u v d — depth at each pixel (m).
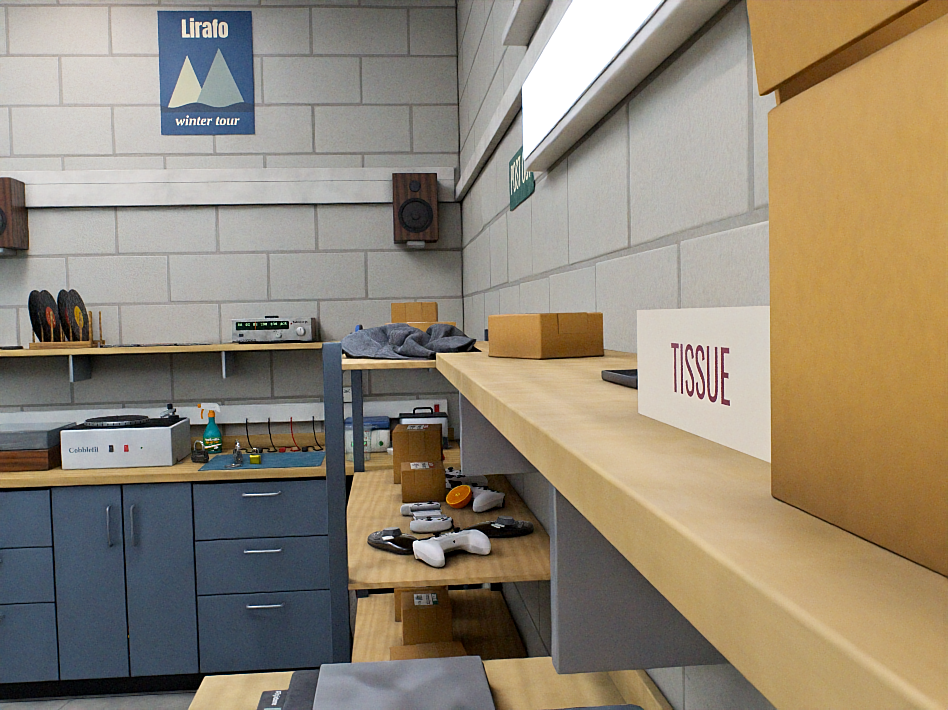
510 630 2.644
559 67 1.542
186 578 3.544
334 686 1.311
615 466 0.344
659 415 0.485
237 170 4.095
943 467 0.192
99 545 3.507
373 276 4.204
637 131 1.279
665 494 0.289
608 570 0.608
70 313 3.849
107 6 4.042
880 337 0.215
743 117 0.903
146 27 4.060
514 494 2.540
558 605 0.605
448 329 1.946
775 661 0.185
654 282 1.219
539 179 2.102
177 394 4.139
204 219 4.120
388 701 1.256
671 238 1.145
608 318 1.475
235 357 4.159
